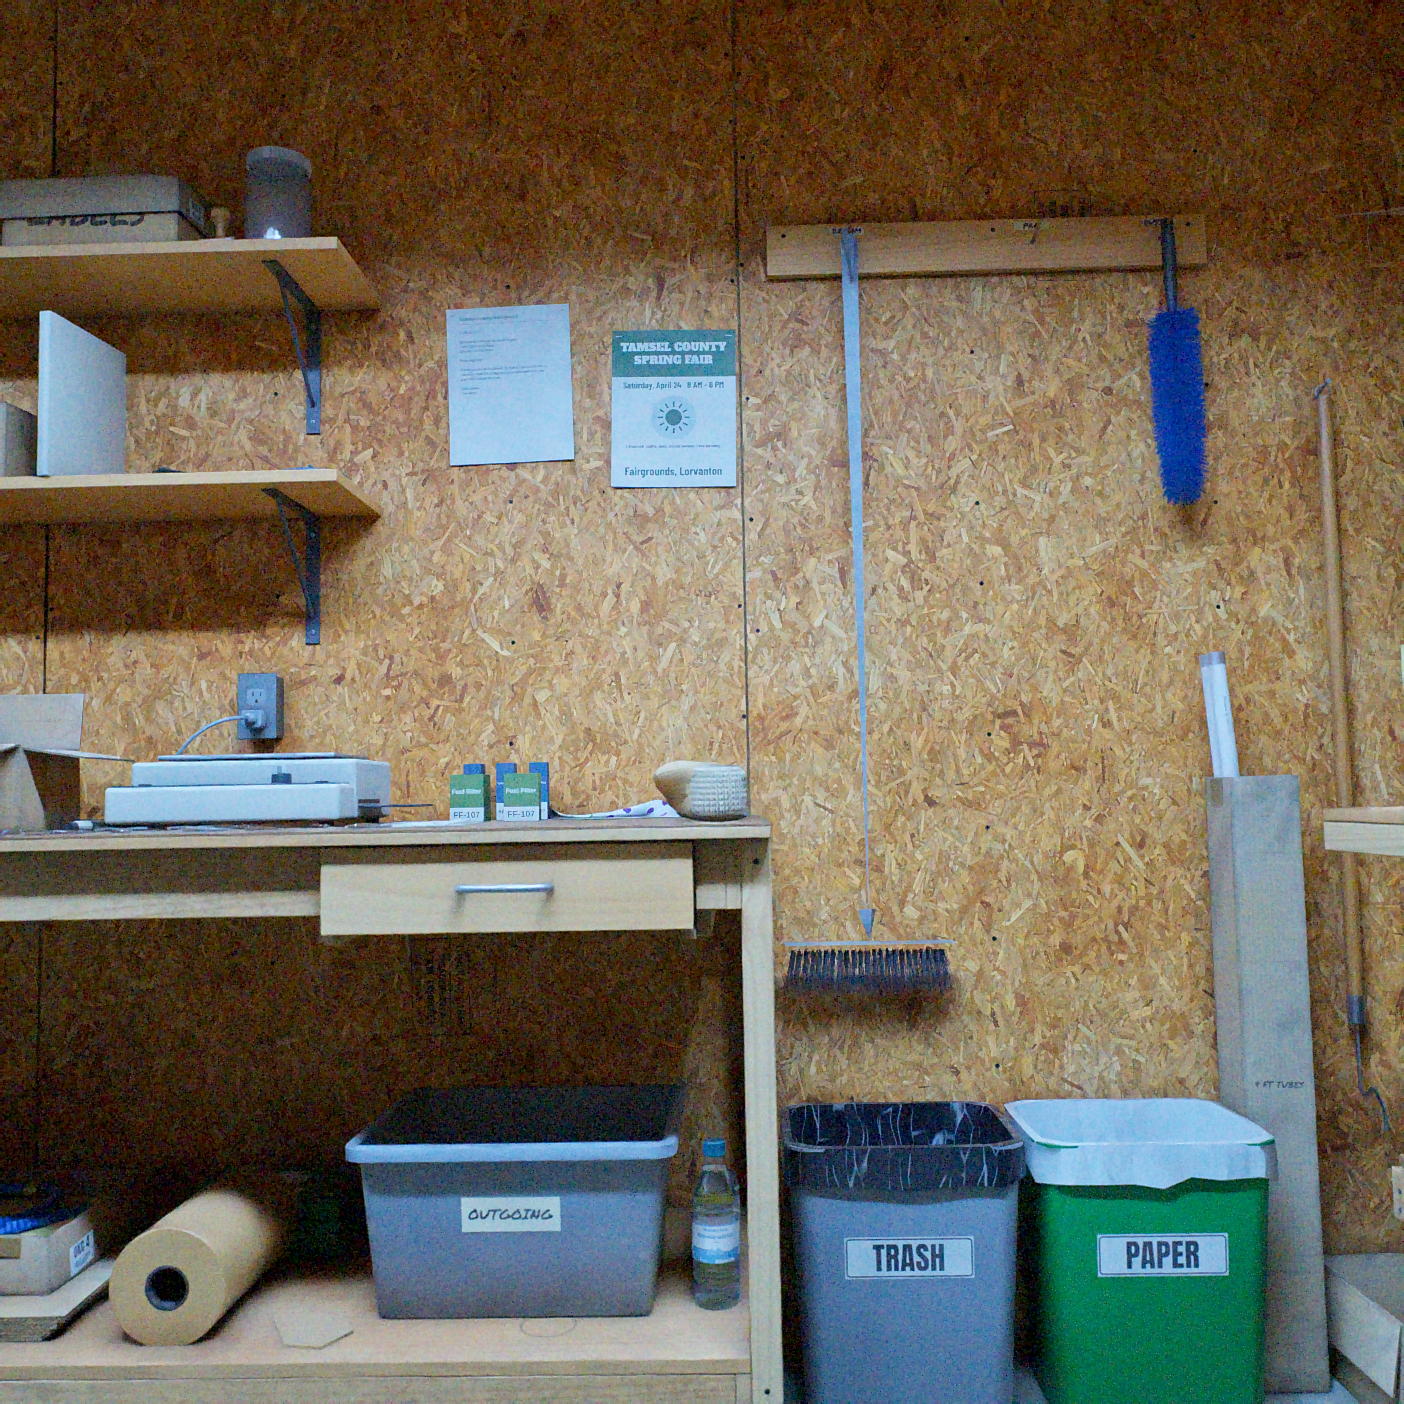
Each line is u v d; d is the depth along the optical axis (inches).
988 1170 71.84
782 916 84.30
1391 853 64.10
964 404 86.43
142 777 74.58
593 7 89.00
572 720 85.53
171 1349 62.82
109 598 86.83
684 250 87.63
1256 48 87.71
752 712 85.29
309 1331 64.23
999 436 86.22
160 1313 63.34
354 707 85.92
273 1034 84.52
